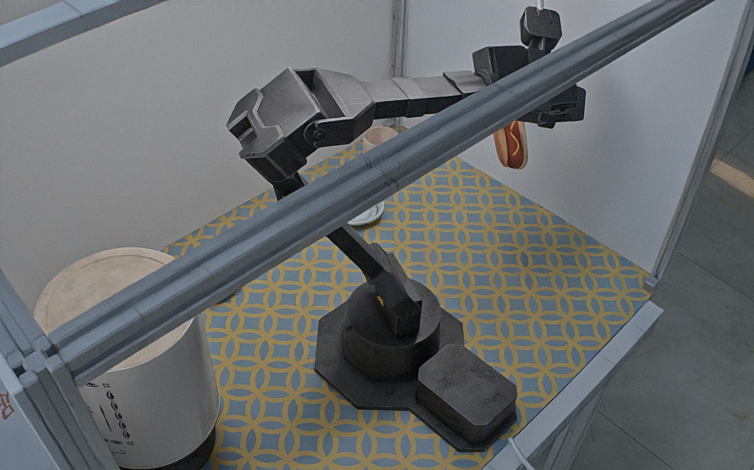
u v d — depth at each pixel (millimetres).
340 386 912
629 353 997
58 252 966
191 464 800
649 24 502
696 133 892
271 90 664
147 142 981
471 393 849
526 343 974
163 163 1023
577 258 1098
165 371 645
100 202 976
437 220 1163
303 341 978
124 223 1028
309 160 1255
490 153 1221
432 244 1121
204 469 830
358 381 918
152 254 723
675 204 974
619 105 968
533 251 1110
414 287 863
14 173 850
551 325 998
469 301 1032
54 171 893
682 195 935
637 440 1872
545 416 889
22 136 831
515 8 1022
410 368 896
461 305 1027
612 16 903
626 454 1841
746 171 2798
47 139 860
